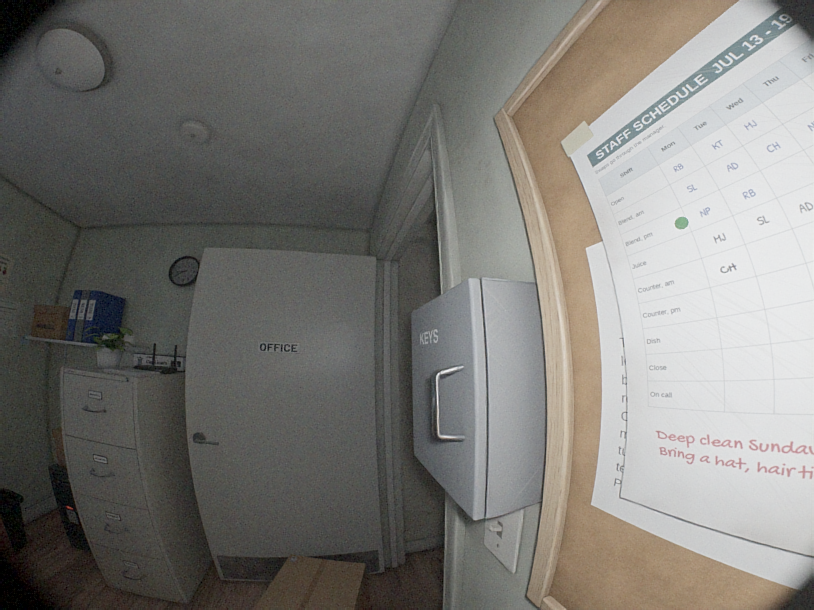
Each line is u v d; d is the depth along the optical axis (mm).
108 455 574
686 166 82
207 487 823
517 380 203
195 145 800
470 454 186
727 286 72
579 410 159
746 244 62
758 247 57
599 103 129
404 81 655
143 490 588
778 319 51
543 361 214
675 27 54
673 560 60
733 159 59
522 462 187
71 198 822
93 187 819
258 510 869
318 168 1104
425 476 1293
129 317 1197
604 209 137
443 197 430
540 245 200
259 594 640
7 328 592
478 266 344
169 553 533
